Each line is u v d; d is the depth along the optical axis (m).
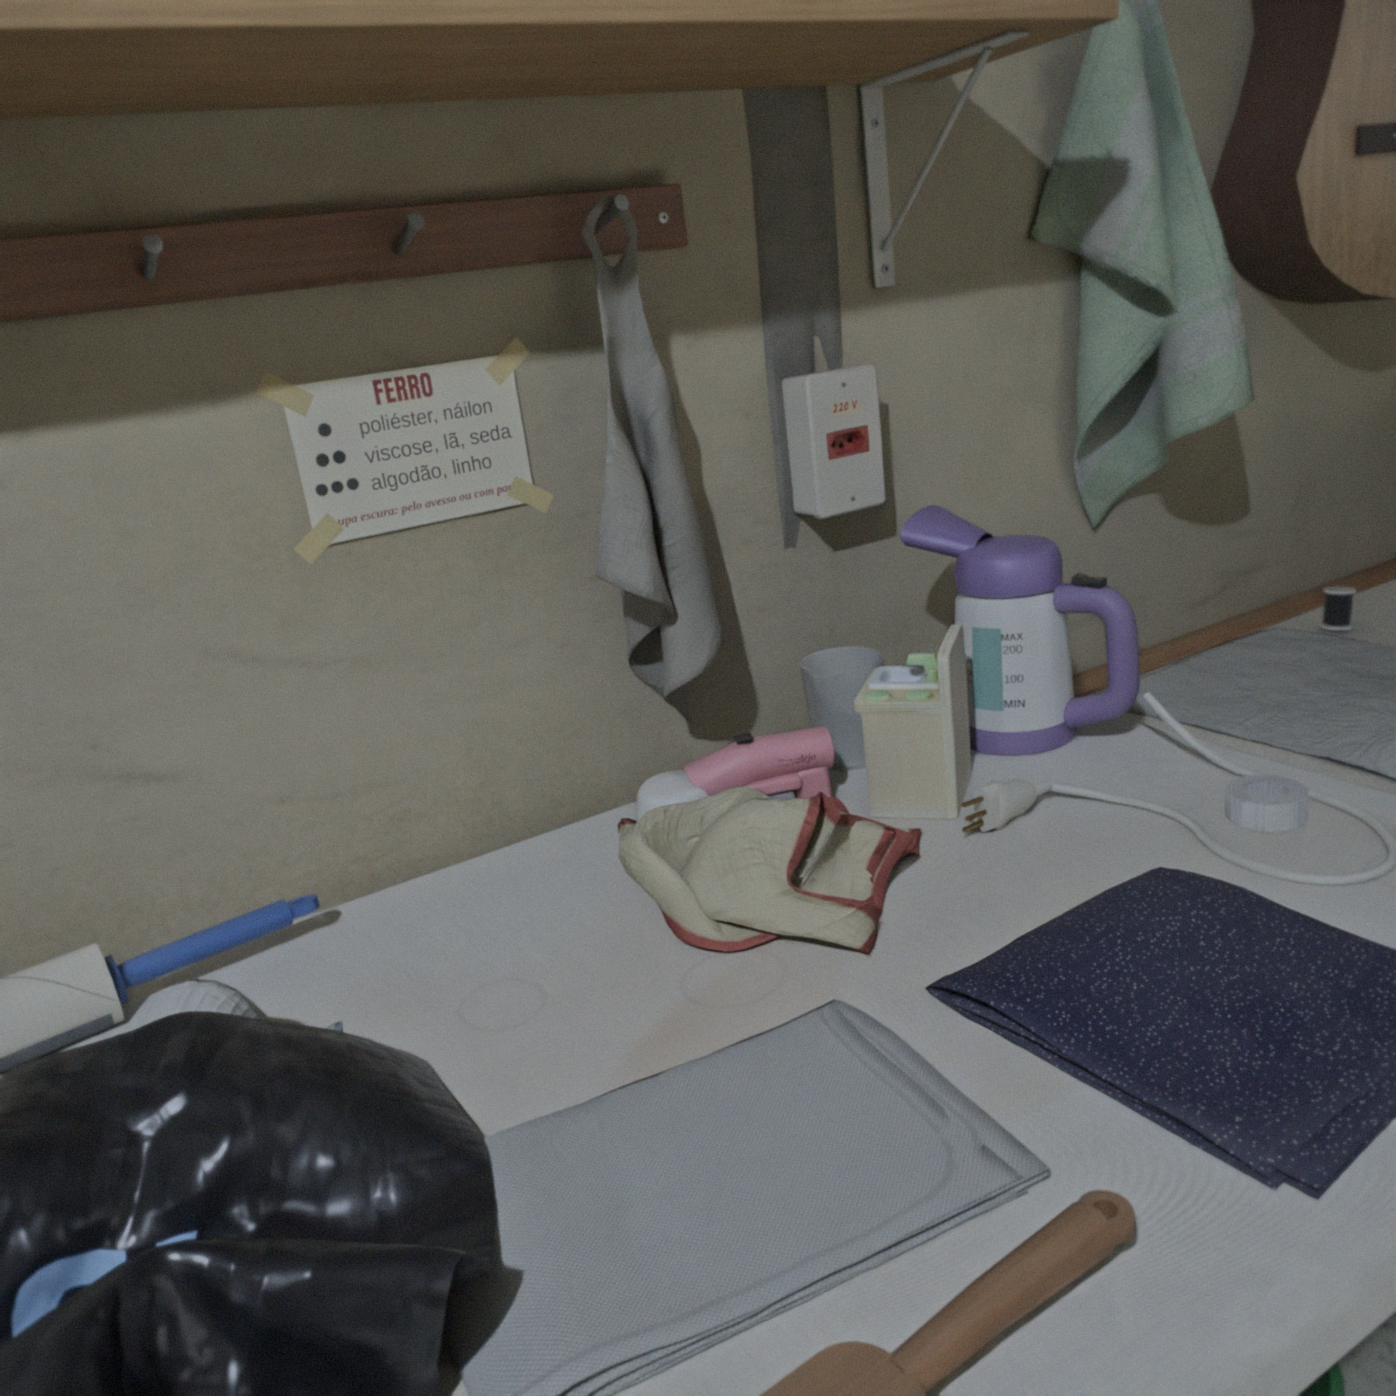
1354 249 1.188
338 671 0.855
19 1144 0.517
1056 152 1.067
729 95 0.912
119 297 0.716
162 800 0.812
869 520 1.072
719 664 1.022
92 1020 0.722
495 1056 0.660
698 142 0.907
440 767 0.912
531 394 0.883
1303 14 1.134
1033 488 1.167
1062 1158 0.530
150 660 0.789
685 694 0.973
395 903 0.857
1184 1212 0.491
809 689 1.078
